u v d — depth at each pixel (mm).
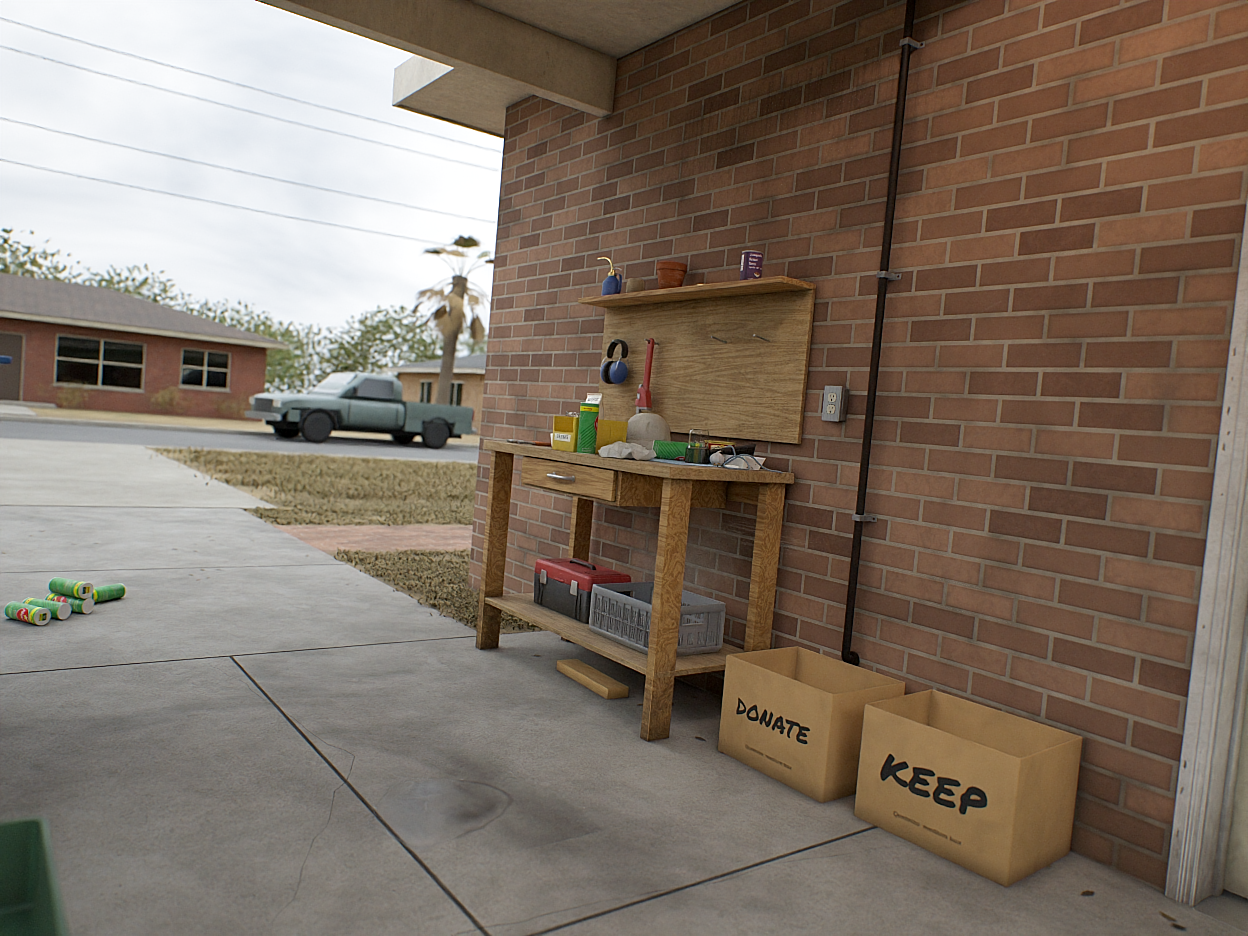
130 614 3739
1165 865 2075
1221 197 2040
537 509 4381
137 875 1770
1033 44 2419
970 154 2558
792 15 3142
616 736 2792
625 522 3802
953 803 2136
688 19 3547
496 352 4784
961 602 2523
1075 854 2236
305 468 11664
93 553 4965
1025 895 2003
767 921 1803
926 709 2528
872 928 1811
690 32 3589
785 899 1895
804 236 3054
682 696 3269
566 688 3243
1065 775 2174
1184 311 2092
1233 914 1983
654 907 1819
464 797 2257
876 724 2308
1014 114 2455
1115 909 1976
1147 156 2172
